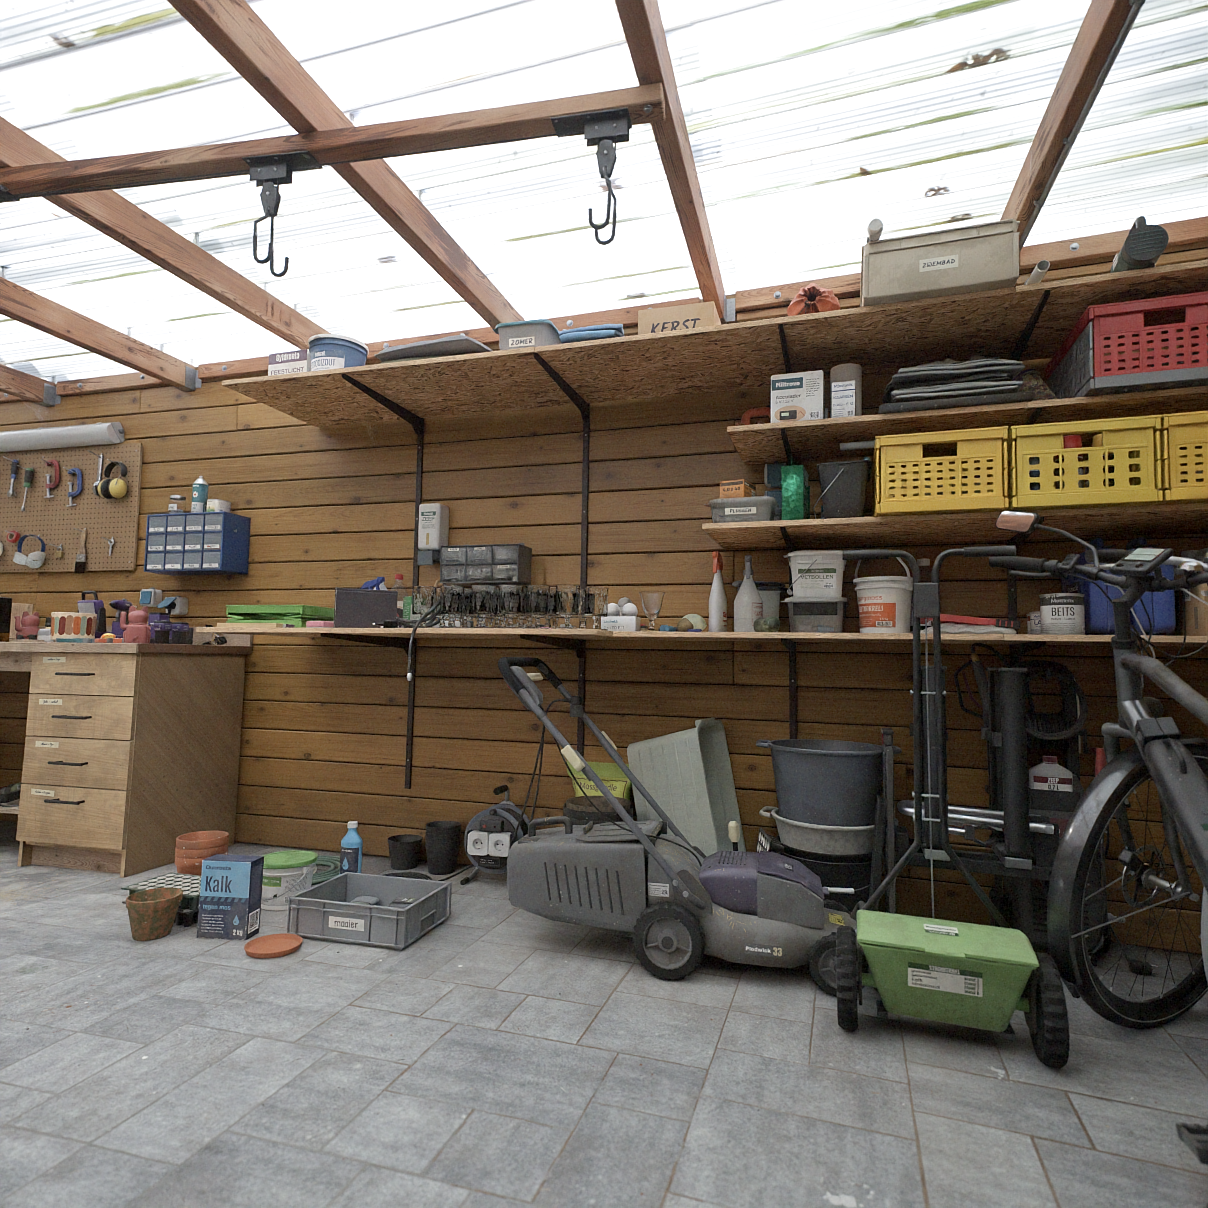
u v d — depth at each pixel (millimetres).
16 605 3945
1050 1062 1712
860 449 2520
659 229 2686
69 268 3038
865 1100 1591
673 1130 1472
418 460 3458
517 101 2089
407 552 3452
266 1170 1354
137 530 3935
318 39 1883
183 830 3320
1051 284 2211
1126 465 2180
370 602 2914
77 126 2274
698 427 3083
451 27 1895
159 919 2404
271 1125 1477
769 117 2188
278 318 3163
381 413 3417
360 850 2829
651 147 2303
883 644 2806
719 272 2890
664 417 3130
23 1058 1726
